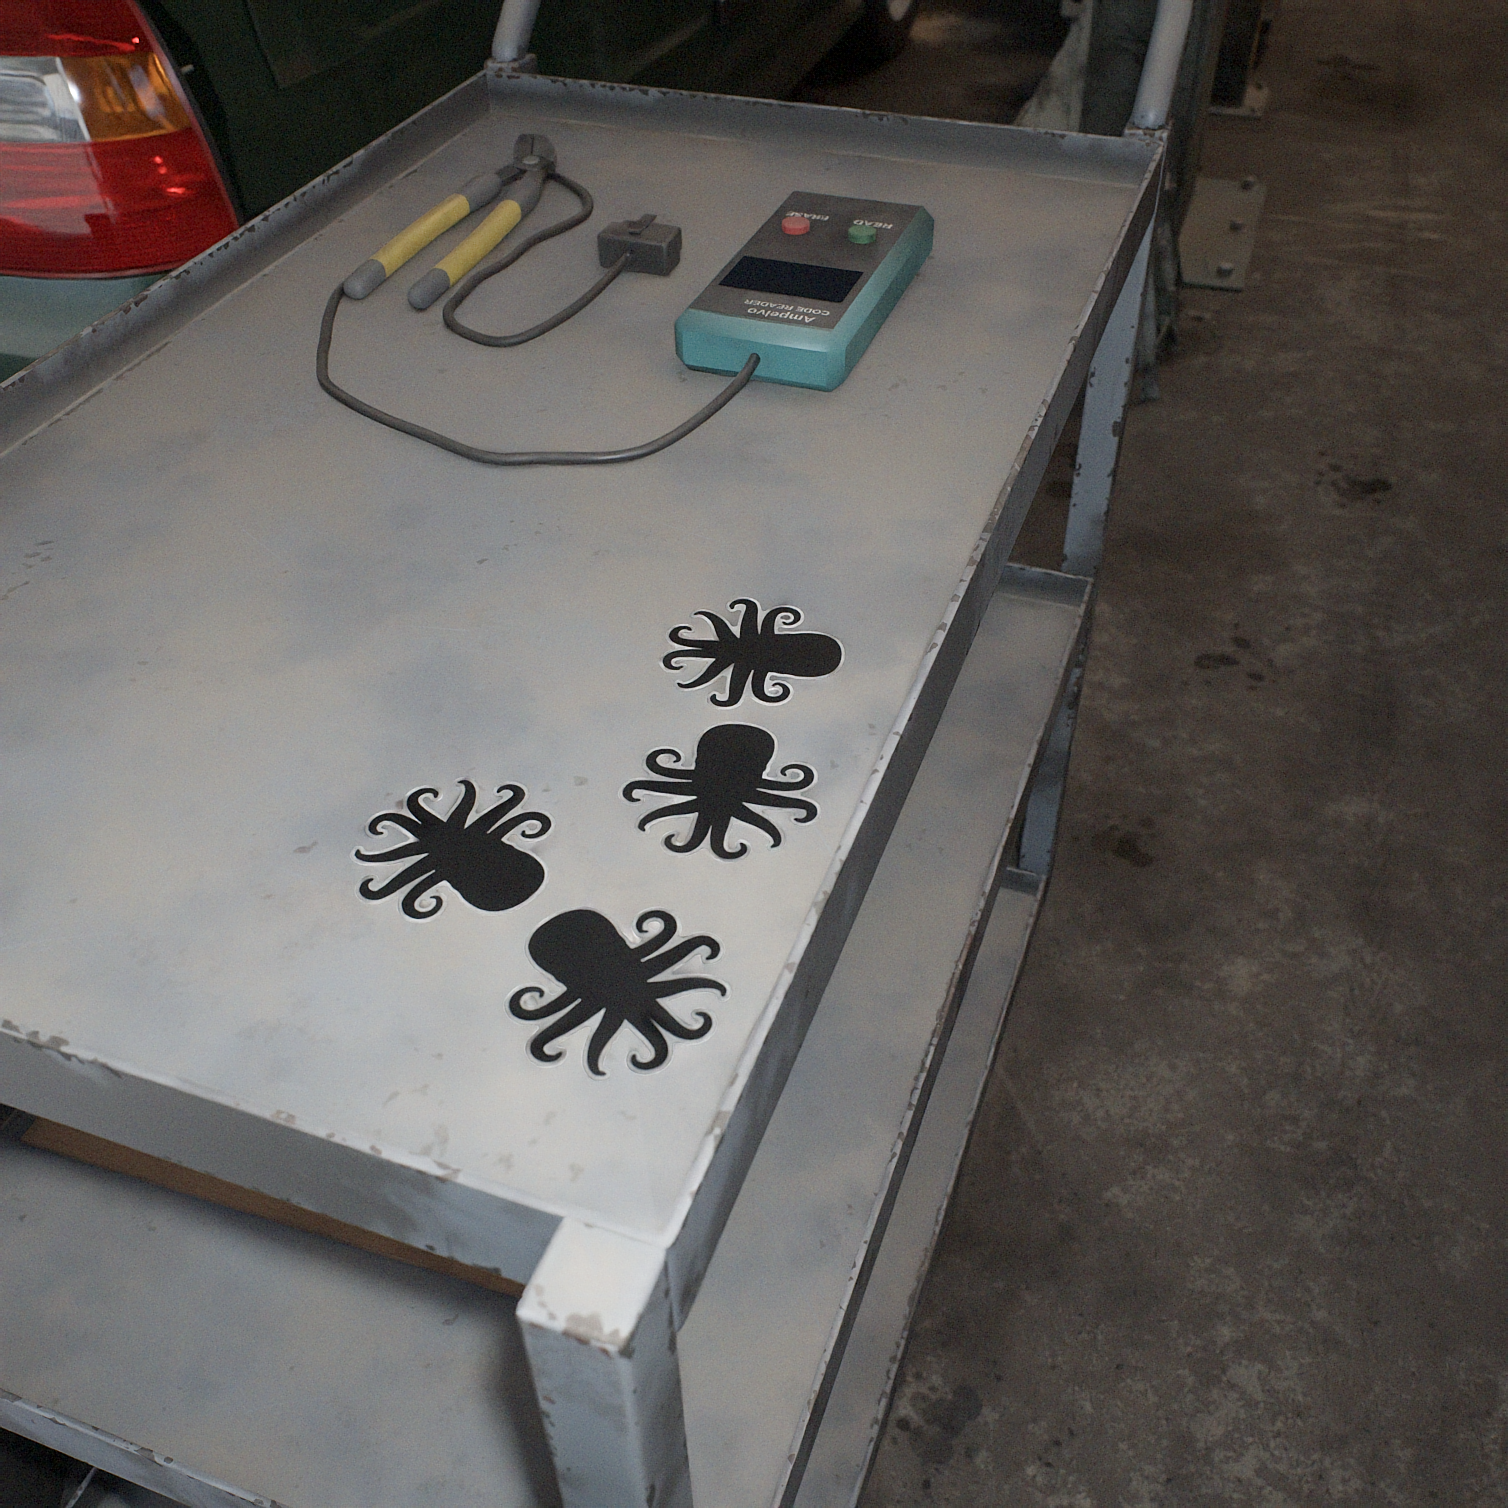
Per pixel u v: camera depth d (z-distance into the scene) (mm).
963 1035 1321
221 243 872
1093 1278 1335
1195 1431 1232
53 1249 800
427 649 626
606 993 486
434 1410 731
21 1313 773
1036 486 737
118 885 526
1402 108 3576
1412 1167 1414
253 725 591
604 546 682
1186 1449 1221
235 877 528
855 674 609
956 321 847
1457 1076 1491
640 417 770
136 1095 438
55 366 772
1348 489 2310
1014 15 4187
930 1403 1253
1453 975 1588
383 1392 738
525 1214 400
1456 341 2673
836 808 550
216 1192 819
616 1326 364
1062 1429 1235
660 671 612
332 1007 484
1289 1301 1316
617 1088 459
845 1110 858
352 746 580
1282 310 2777
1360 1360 1275
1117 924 1649
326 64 1596
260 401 789
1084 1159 1427
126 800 559
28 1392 741
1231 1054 1515
